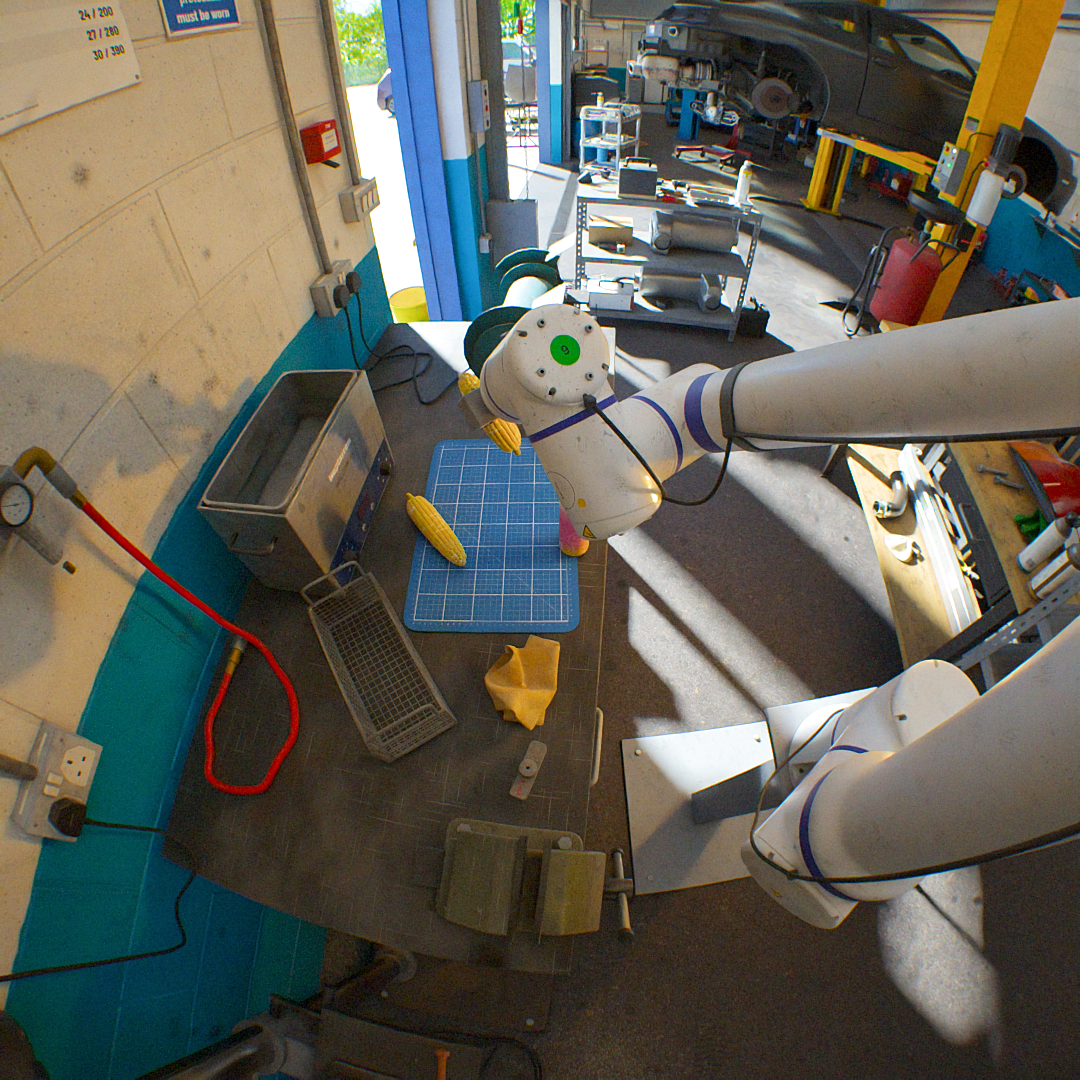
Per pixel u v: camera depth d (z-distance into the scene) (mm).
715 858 1261
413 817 624
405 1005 955
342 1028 439
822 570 1886
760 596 1826
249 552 657
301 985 902
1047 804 142
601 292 2731
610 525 483
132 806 528
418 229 2188
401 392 1180
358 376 828
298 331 981
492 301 2828
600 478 470
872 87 2211
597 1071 863
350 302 1187
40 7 188
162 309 576
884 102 2277
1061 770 136
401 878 568
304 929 985
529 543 905
